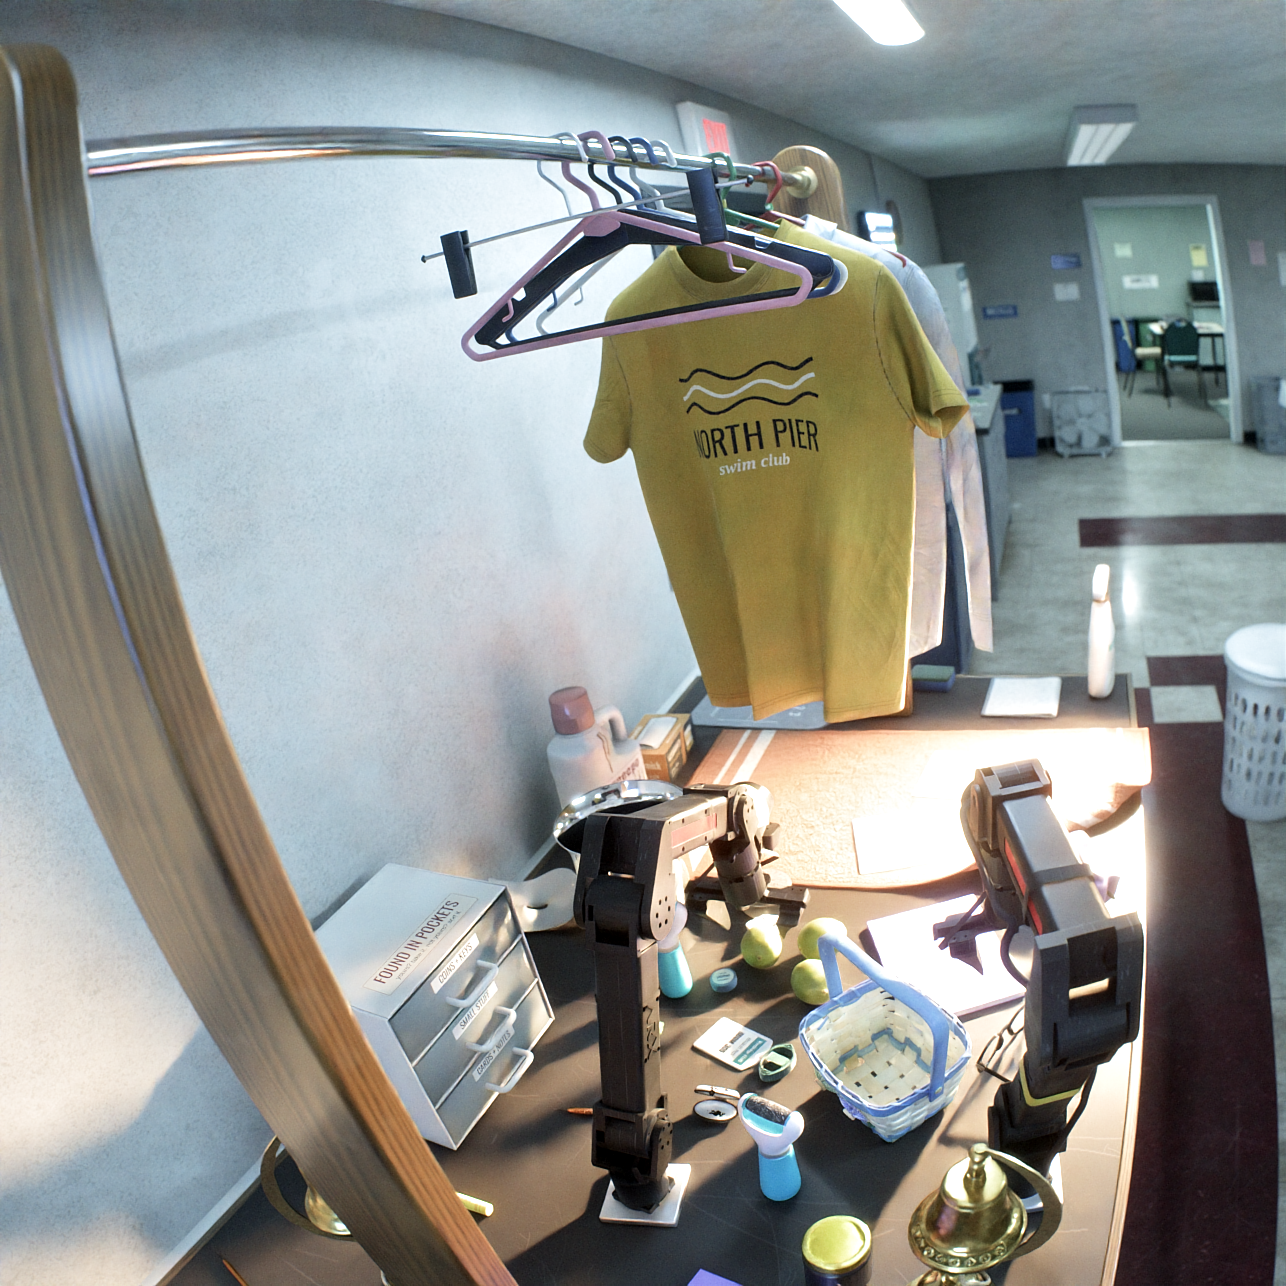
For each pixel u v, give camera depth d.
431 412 1.424
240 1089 0.999
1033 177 6.560
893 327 1.110
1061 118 3.685
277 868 0.419
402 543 1.363
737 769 1.797
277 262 1.116
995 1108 0.773
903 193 5.722
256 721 1.098
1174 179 5.990
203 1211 0.894
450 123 1.439
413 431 1.386
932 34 2.047
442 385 1.448
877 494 1.203
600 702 1.887
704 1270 0.786
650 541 2.105
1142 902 1.152
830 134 3.899
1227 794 2.550
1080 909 0.605
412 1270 0.560
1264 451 6.164
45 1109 0.727
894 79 2.671
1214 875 2.296
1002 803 0.754
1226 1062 1.661
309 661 1.187
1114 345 10.794
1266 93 2.568
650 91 2.169
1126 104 3.181
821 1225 0.742
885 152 4.844
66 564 0.354
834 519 1.207
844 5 1.551
